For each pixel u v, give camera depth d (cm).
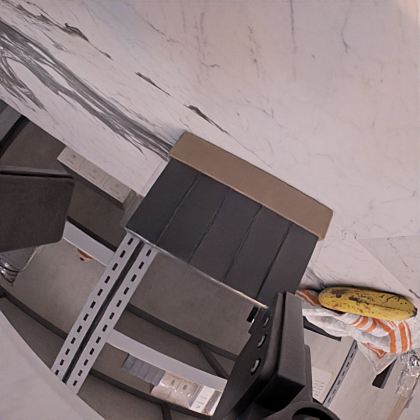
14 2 9.7
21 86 24.7
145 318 94.8
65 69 16.7
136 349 55.4
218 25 8.5
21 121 90.7
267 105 11.5
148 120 18.6
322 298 32.9
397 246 15.7
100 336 53.1
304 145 12.6
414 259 15.7
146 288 97.9
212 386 58.9
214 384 59.1
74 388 48.0
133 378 88.9
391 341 30.9
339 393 116.4
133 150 26.2
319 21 6.4
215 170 16.4
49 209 8.4
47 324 82.0
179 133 18.2
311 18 6.4
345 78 7.9
